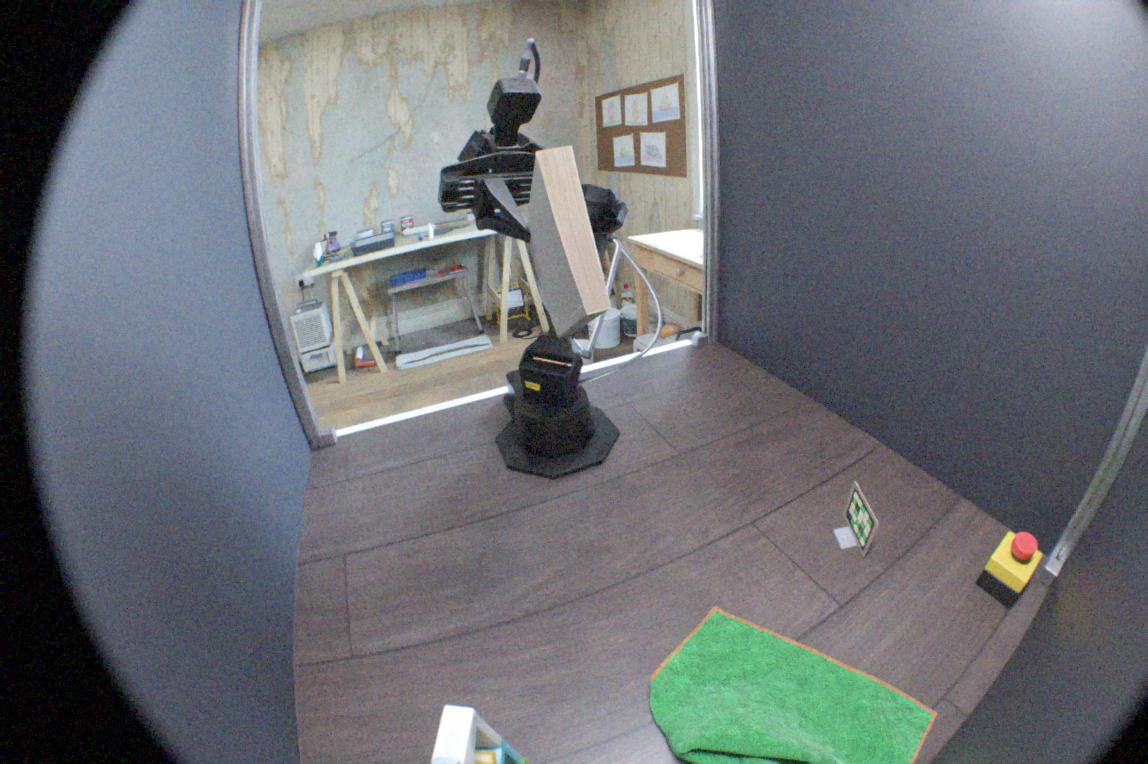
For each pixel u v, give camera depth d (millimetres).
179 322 312
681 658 410
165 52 205
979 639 348
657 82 2448
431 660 396
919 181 547
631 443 785
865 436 755
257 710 216
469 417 867
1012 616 357
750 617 458
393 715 318
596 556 560
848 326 755
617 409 884
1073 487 383
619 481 696
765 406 869
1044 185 365
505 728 330
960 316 542
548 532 599
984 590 409
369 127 2629
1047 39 274
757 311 977
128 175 194
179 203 308
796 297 860
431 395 2479
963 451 569
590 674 399
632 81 2699
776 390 921
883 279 662
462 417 867
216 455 352
